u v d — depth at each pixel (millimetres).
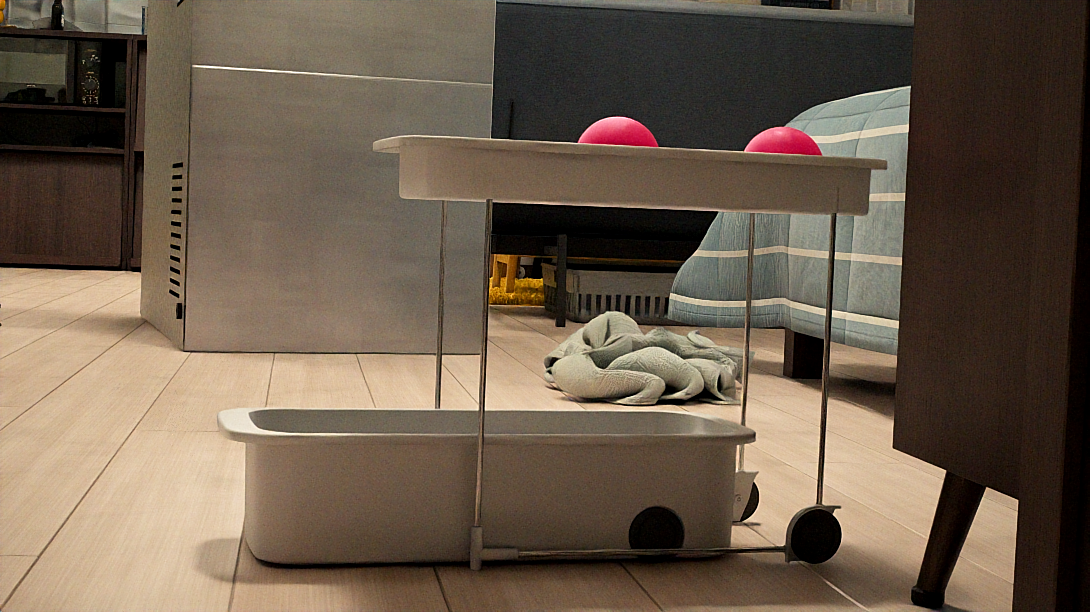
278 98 2923
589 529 1261
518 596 1149
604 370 2349
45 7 6432
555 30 3892
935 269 1114
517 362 2958
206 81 2880
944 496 1151
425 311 3037
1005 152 1007
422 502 1226
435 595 1142
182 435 1873
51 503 1426
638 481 1269
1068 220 760
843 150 2470
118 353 2832
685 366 2394
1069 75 763
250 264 2927
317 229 2962
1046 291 804
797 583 1225
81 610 1060
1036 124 965
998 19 1023
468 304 3063
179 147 3014
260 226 2928
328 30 2943
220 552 1255
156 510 1414
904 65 4037
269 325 2945
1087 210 753
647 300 4525
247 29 2897
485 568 1235
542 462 1247
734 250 2910
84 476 1571
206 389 2342
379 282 3005
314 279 2966
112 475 1583
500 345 3324
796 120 2788
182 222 2941
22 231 6048
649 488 1271
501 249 4157
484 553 1226
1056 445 765
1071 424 759
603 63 3937
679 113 4009
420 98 3006
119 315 3754
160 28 3421
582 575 1224
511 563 1257
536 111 3960
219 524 1364
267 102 2917
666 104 3996
